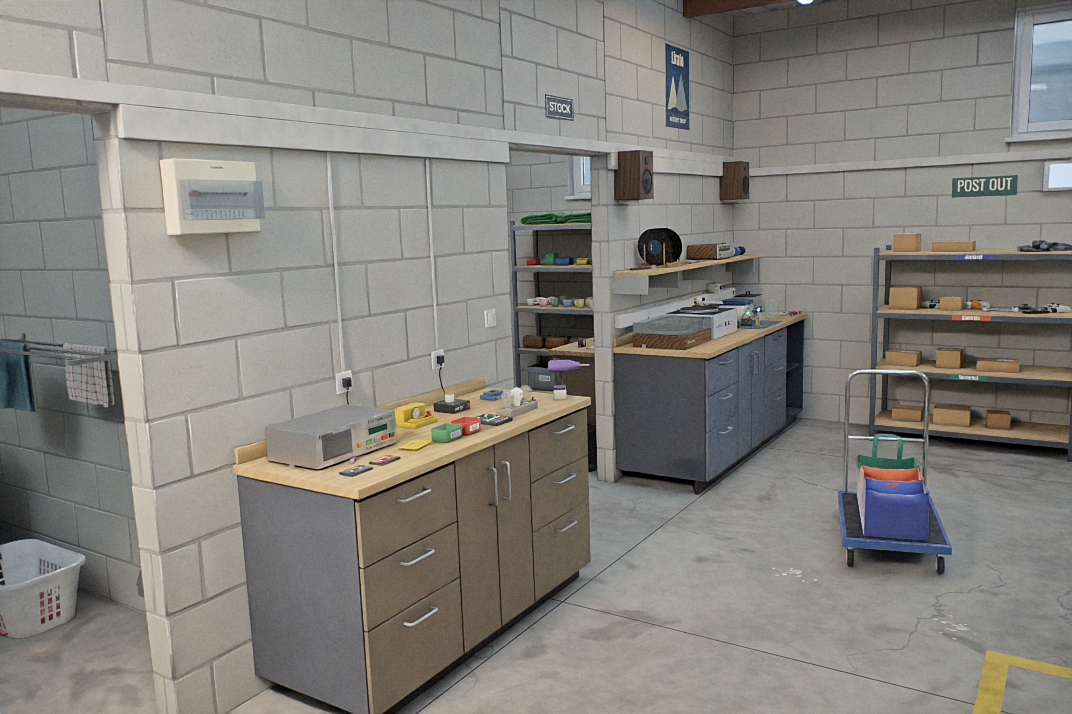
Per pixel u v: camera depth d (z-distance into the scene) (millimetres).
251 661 3144
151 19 2677
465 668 3319
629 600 3857
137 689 3250
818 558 4247
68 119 3649
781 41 6740
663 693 3098
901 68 6305
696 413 5197
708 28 6494
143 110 2637
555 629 3609
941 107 6200
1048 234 5957
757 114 6928
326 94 3303
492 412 3709
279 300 3163
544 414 3637
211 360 2930
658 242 5538
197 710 2957
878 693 3050
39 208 3878
